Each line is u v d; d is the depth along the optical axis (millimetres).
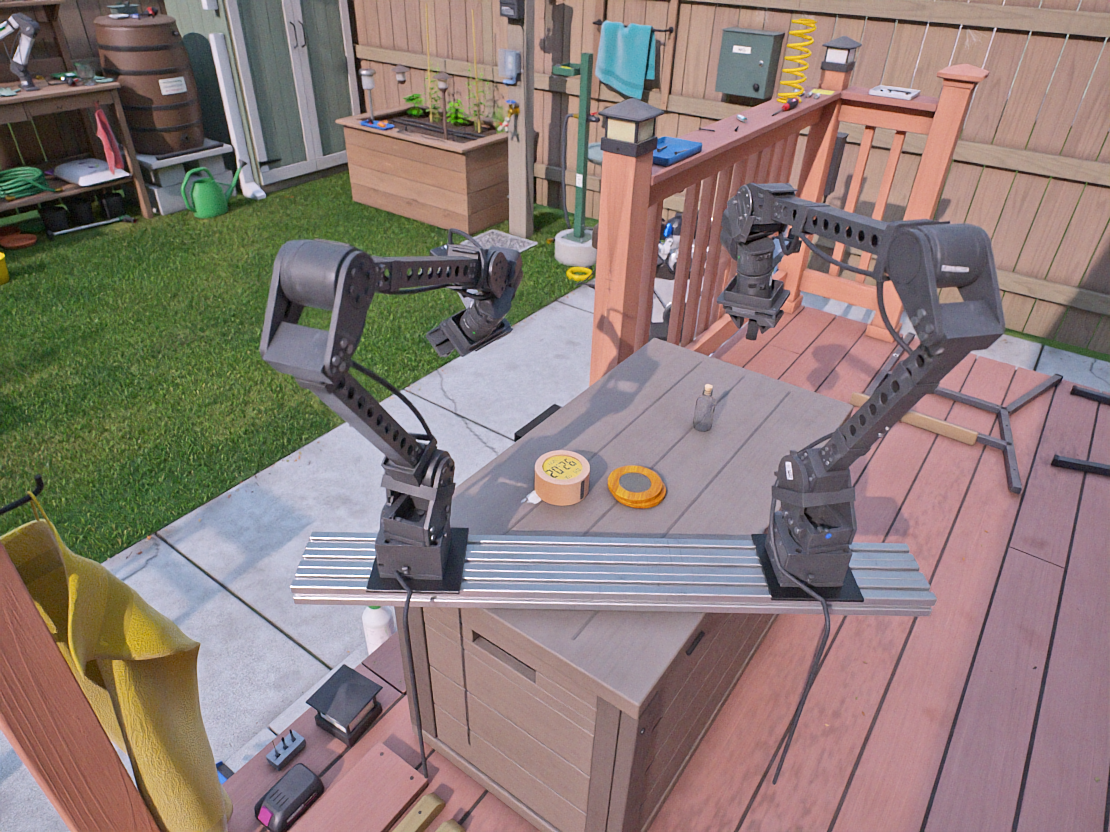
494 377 3522
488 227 5154
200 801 1224
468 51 5275
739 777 1484
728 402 1614
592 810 1220
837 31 3845
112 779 1085
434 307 4121
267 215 5254
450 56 5387
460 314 1258
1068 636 1800
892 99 2647
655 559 1158
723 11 4134
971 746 1553
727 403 1610
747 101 4276
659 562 1153
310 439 3078
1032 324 3919
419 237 4976
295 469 2910
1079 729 1592
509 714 1250
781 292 1244
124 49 4736
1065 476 2327
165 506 2715
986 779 1494
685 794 1453
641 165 1722
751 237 1166
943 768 1511
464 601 1110
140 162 5055
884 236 828
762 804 1440
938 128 2606
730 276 2805
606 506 1320
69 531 2577
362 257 743
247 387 3361
